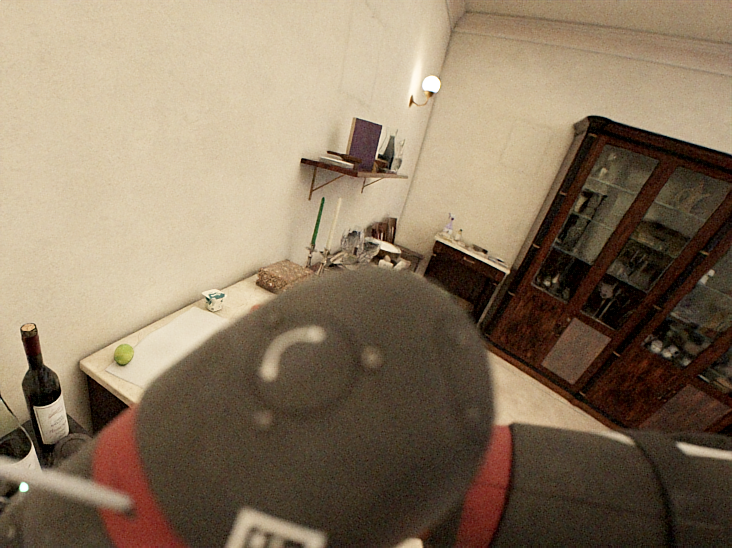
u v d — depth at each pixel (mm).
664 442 74
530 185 1889
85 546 117
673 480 64
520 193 1994
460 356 62
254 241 1205
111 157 643
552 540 101
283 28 682
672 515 61
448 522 145
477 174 2224
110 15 439
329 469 72
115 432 125
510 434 136
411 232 3077
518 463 122
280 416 78
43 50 422
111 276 838
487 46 1534
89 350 927
